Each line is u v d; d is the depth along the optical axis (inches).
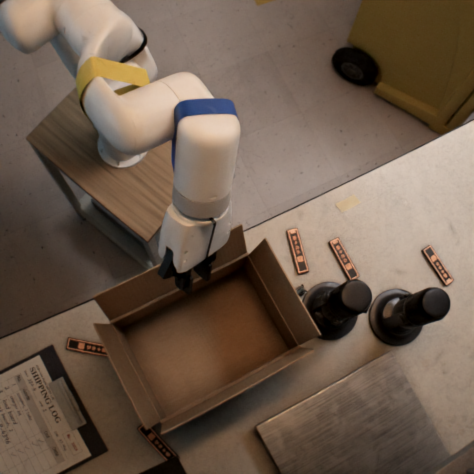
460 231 50.70
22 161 79.96
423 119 94.37
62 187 64.89
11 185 78.03
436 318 37.81
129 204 52.10
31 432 36.40
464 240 50.38
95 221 72.97
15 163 79.59
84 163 52.91
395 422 40.59
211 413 40.08
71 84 86.95
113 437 37.76
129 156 52.95
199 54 93.76
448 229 50.58
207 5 98.30
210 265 32.78
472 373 45.06
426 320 38.48
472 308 47.67
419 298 38.73
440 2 73.99
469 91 82.91
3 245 74.04
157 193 53.12
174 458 35.63
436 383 44.20
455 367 45.07
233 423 40.04
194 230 28.71
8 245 74.21
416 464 39.32
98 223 72.90
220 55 94.43
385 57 88.85
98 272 75.45
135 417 38.79
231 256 40.26
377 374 42.08
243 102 91.46
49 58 88.12
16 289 71.84
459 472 23.28
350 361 43.86
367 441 39.58
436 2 74.35
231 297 44.17
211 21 97.01
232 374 41.49
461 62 79.89
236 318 43.50
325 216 48.99
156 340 41.51
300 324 37.95
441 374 44.61
